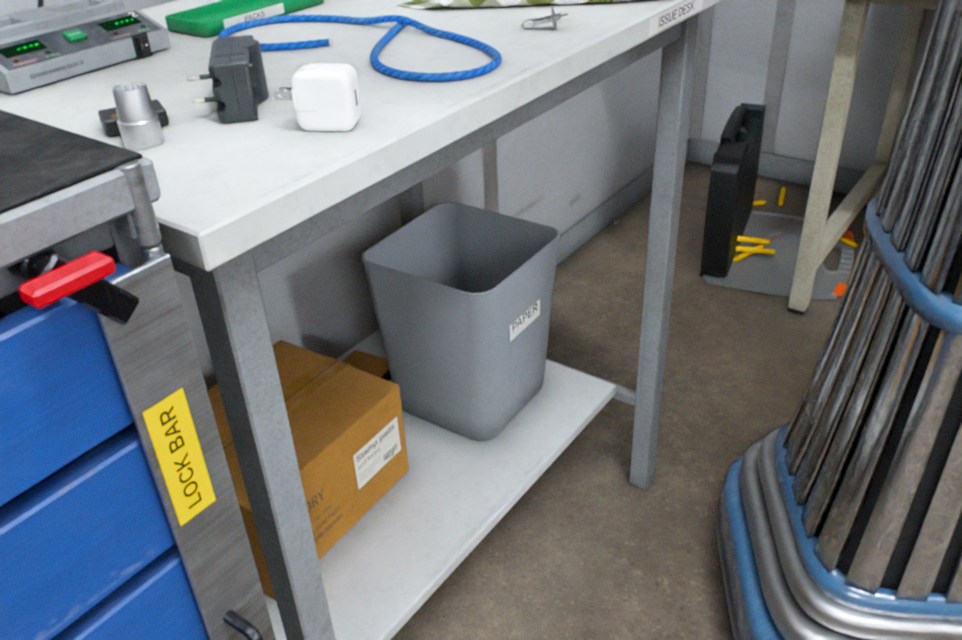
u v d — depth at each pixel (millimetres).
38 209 431
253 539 1054
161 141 656
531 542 1464
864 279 1052
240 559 631
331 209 660
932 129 895
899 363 943
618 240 2391
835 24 2386
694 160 2842
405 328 1304
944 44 878
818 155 1821
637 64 2342
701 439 1670
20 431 461
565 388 1472
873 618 1050
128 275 480
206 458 572
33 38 816
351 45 879
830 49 2425
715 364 1877
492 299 1191
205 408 558
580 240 2357
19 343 446
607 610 1339
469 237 1446
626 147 2442
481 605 1357
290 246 635
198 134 671
